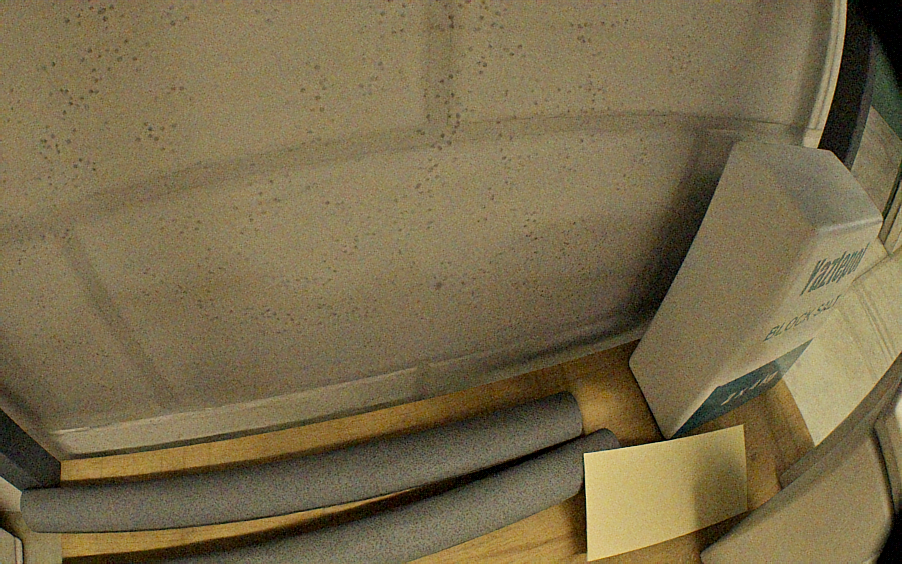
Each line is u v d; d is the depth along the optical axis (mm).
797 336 292
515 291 390
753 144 237
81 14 160
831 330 688
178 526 323
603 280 411
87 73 183
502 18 216
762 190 224
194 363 360
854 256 222
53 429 390
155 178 241
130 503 314
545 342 463
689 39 236
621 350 442
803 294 230
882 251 862
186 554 326
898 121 592
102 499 314
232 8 185
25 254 244
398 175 280
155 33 182
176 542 332
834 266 219
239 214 272
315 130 246
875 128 752
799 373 635
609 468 328
